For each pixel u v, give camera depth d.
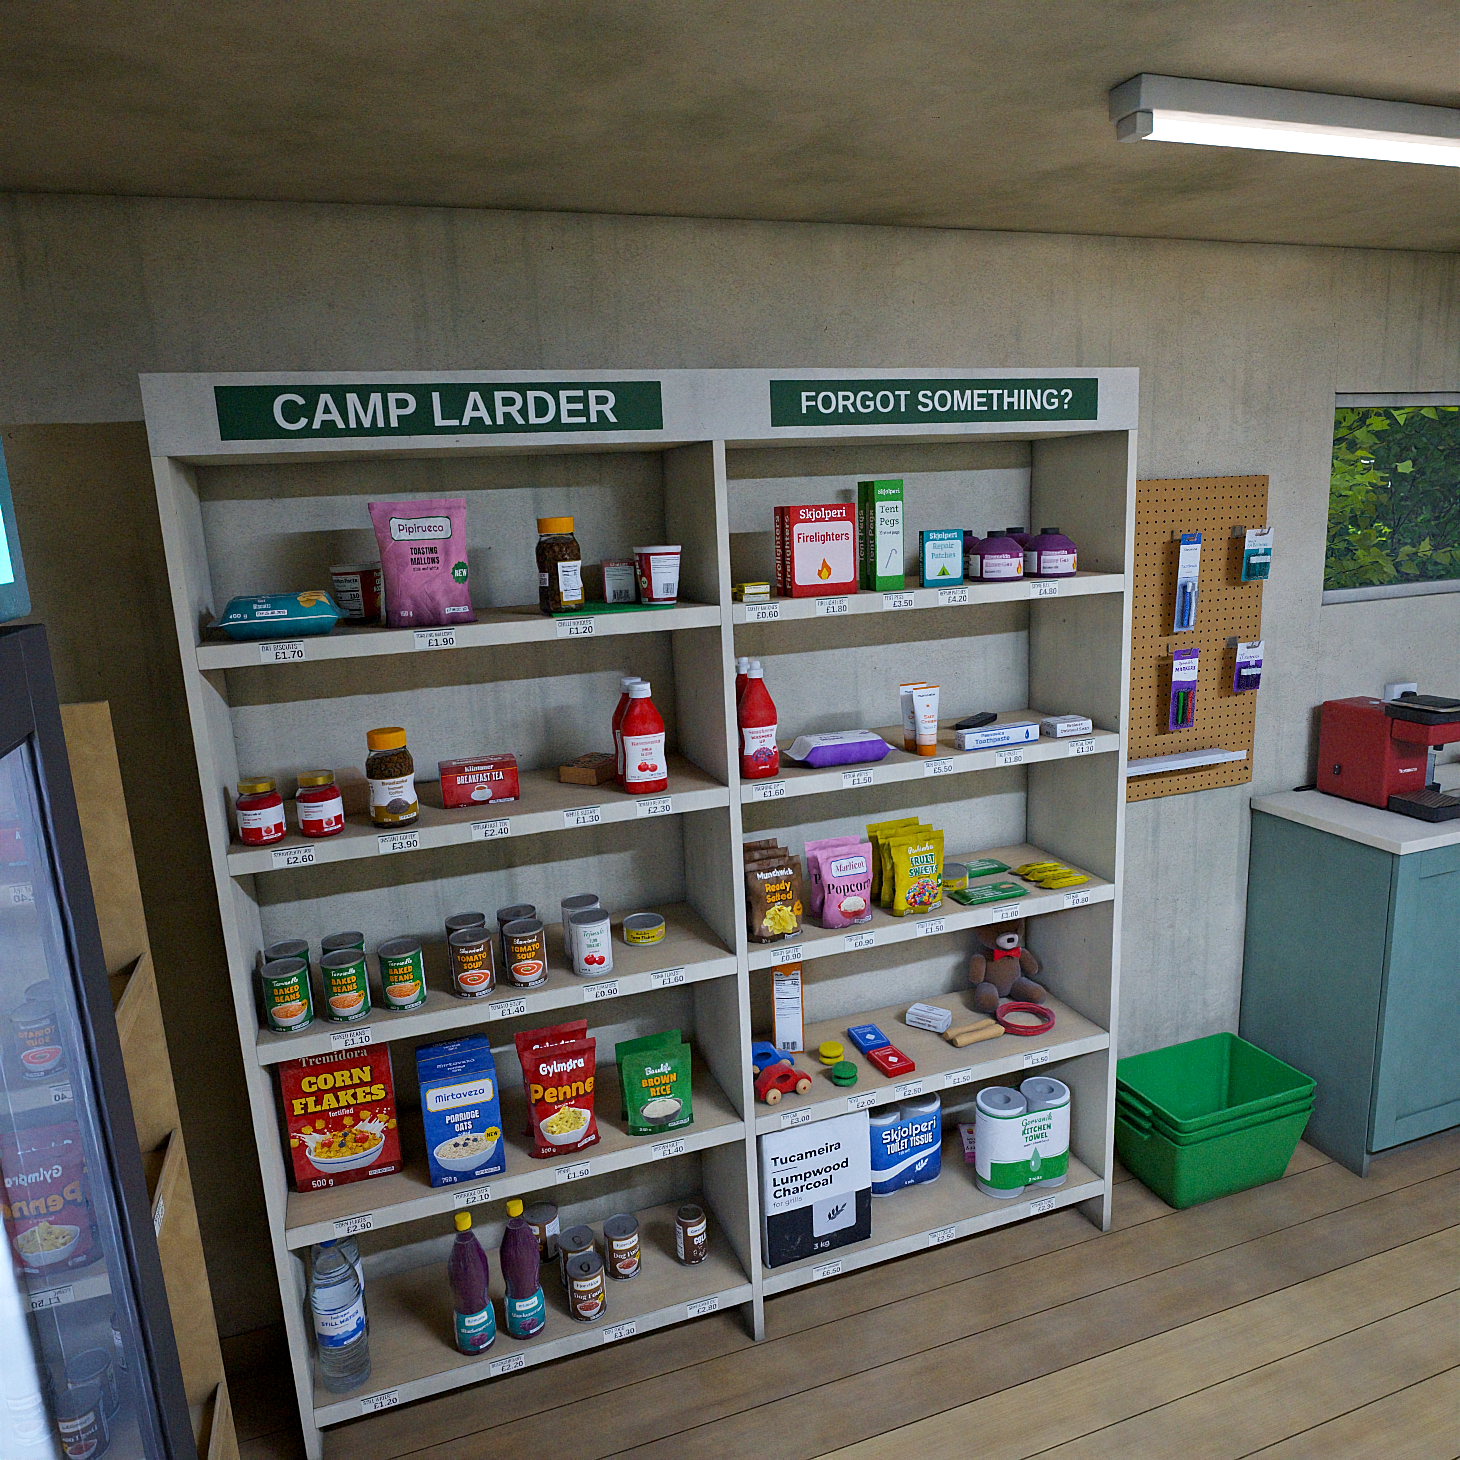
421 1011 1.904
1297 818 2.743
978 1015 2.545
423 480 2.040
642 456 2.172
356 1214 1.919
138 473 1.880
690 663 2.149
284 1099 1.943
